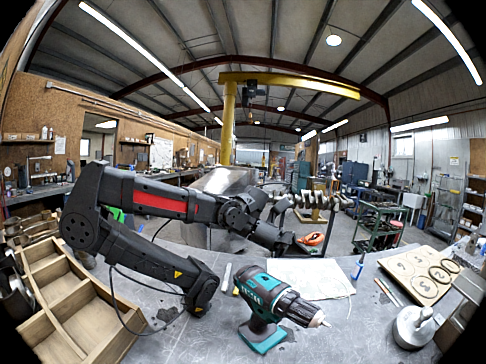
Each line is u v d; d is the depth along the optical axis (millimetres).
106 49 2331
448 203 1217
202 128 13984
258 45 3565
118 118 2429
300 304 148
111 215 174
